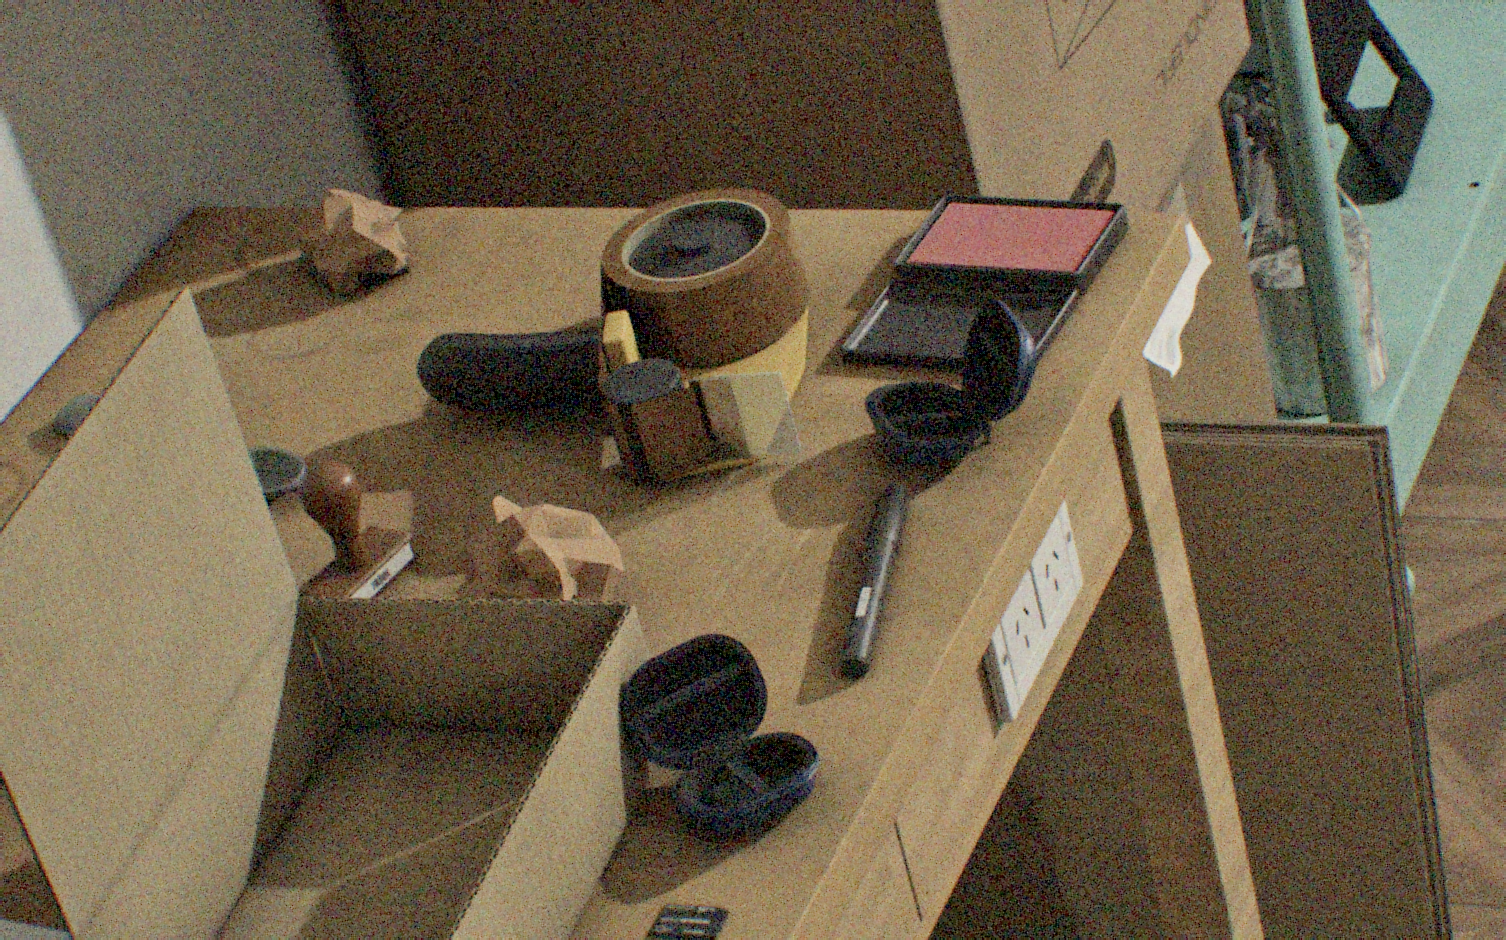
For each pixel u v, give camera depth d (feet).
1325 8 11.278
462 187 8.323
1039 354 6.556
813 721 5.872
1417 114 11.503
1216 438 7.689
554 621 5.848
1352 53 11.307
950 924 8.621
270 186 8.077
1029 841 8.401
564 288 7.141
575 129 8.098
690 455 6.474
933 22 7.579
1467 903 9.341
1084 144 8.274
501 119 8.165
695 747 5.771
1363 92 11.817
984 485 6.293
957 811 6.307
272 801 5.911
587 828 5.619
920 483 6.341
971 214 6.934
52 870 5.332
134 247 7.636
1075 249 6.752
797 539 6.288
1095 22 8.290
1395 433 10.397
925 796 6.183
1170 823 7.440
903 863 6.112
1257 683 7.941
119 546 5.505
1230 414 9.271
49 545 5.334
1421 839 7.991
